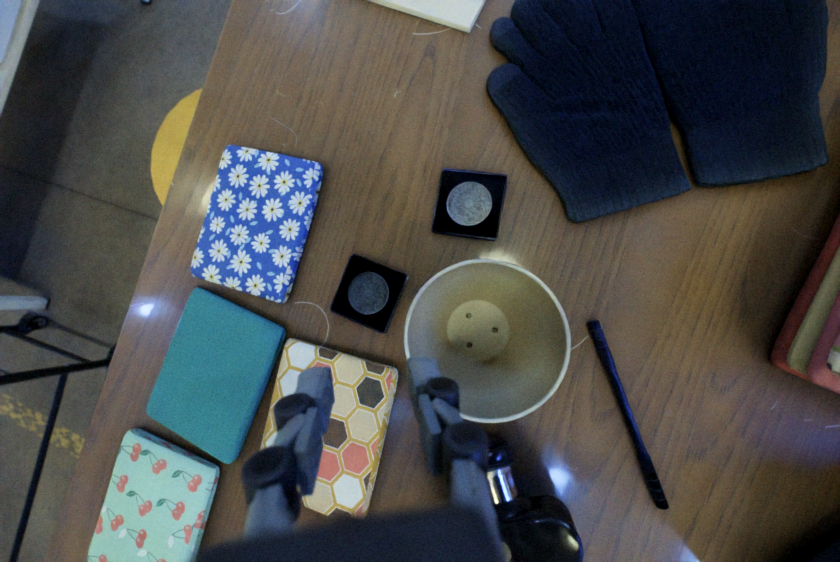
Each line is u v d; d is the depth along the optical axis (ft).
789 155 0.715
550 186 0.836
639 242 0.786
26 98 4.726
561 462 0.786
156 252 1.062
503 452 0.693
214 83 1.064
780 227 0.733
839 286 0.635
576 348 0.797
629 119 0.782
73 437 4.133
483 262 0.630
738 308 0.737
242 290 0.951
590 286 0.801
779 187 0.739
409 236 0.899
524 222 0.842
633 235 0.790
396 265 0.901
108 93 4.426
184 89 4.180
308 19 1.012
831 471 0.685
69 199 4.428
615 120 0.785
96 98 4.462
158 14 4.353
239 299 0.989
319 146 0.973
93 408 4.104
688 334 0.753
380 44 0.958
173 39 4.273
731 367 0.732
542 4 0.846
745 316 0.734
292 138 0.993
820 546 0.679
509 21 0.858
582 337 0.796
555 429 0.793
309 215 0.945
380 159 0.932
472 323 0.836
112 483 0.976
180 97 4.183
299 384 0.399
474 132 0.884
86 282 4.269
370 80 0.956
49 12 4.759
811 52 0.719
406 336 0.647
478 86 0.891
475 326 0.834
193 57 4.188
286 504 0.253
